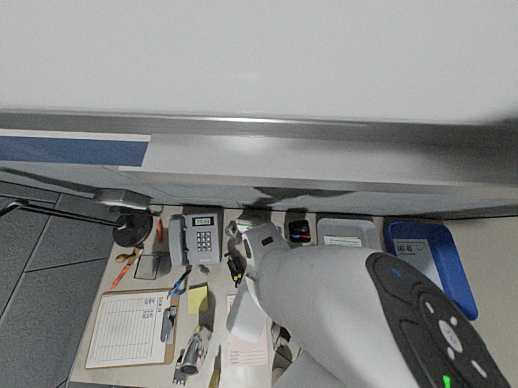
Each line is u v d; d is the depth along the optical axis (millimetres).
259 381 401
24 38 58
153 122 96
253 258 173
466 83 66
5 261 345
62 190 411
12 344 360
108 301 459
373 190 93
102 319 445
